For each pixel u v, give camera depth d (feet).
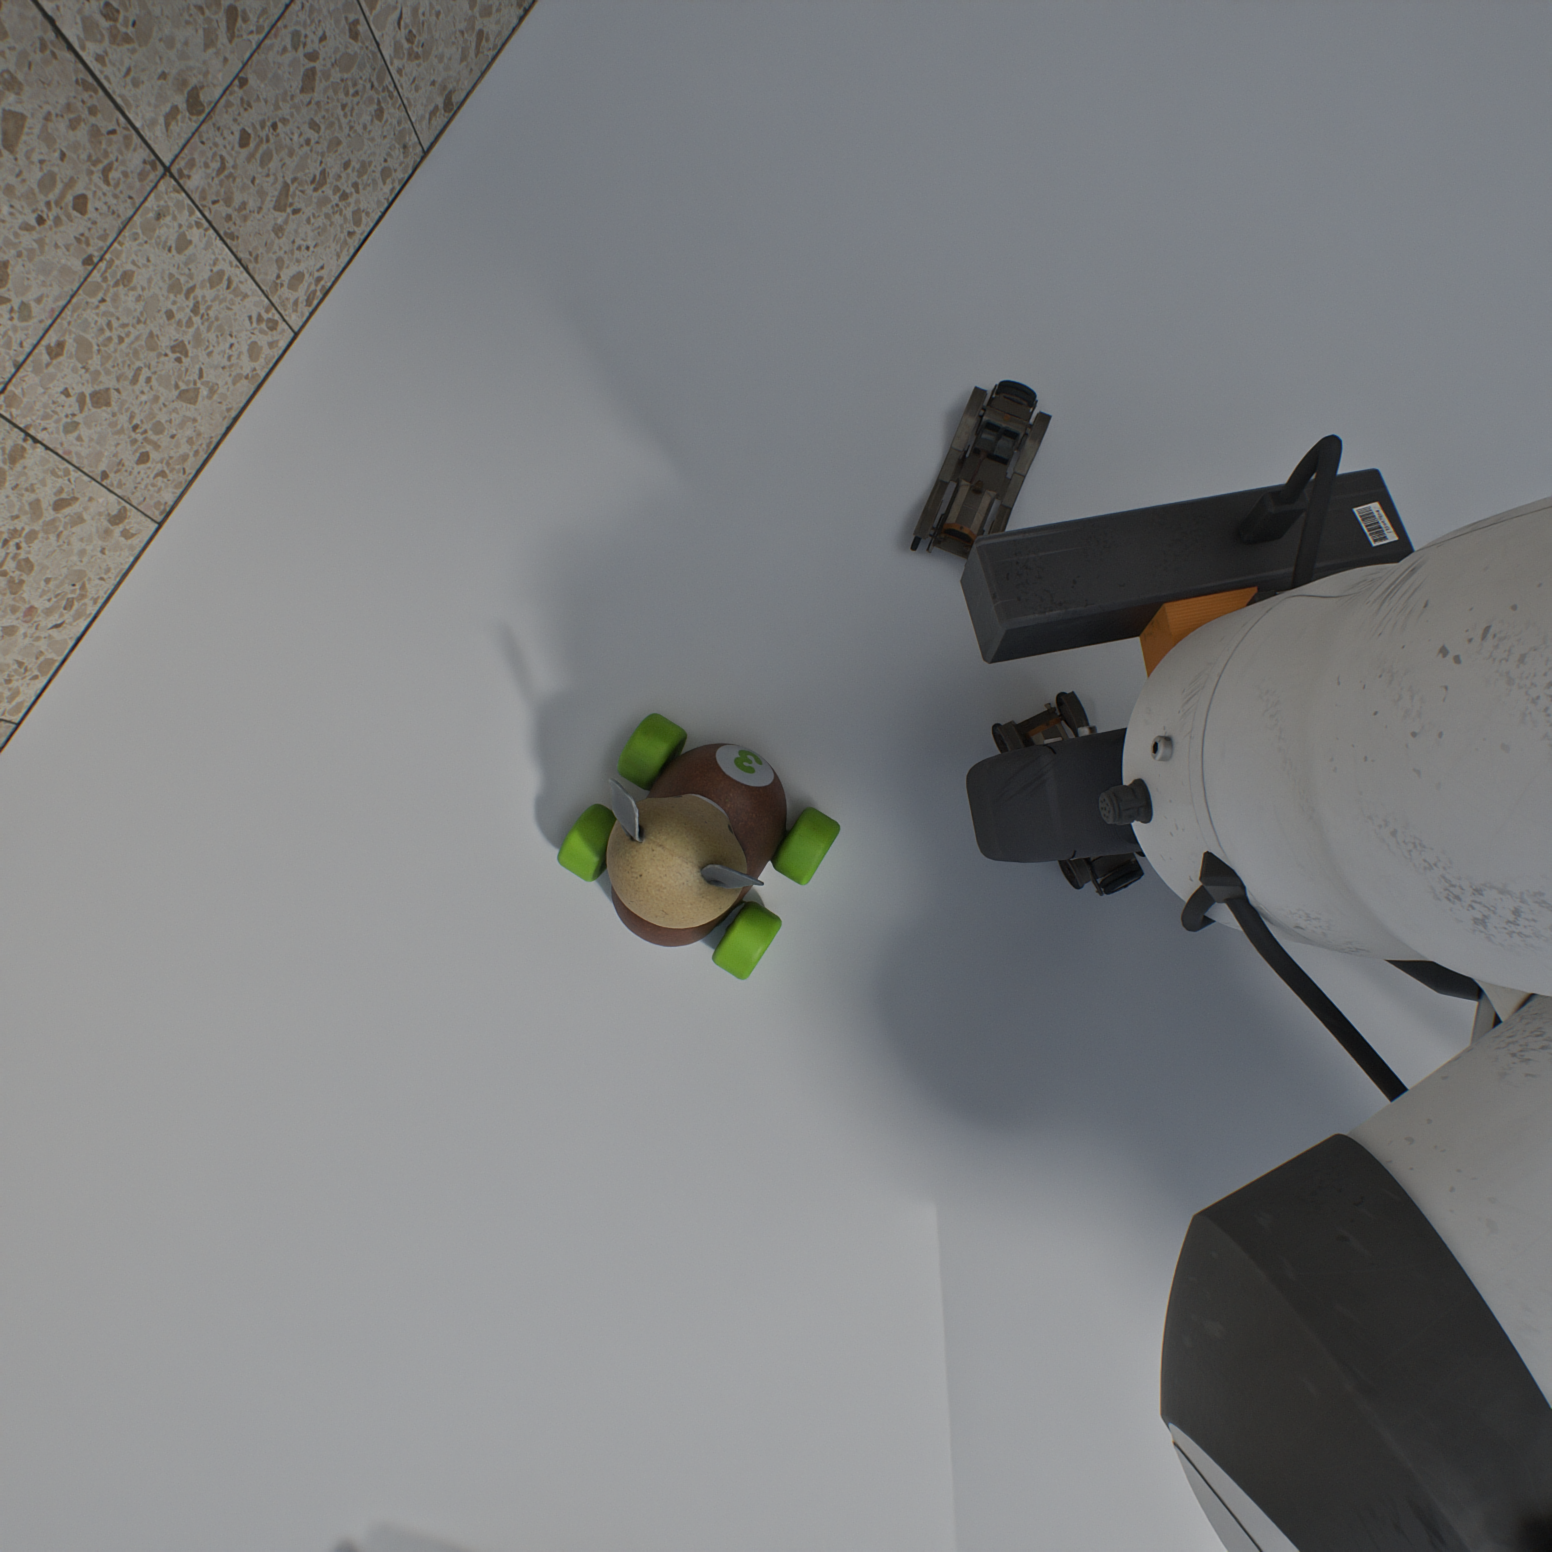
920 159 1.652
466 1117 1.463
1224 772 0.757
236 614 1.559
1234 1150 1.454
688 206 1.643
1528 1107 0.589
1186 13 1.684
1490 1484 0.478
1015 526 1.573
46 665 1.524
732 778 1.377
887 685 1.541
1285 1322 0.553
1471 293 1.620
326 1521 1.395
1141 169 1.649
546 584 1.563
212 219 1.366
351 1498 1.399
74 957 1.493
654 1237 1.441
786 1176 1.451
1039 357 1.608
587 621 1.555
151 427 1.461
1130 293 1.621
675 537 1.572
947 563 1.565
